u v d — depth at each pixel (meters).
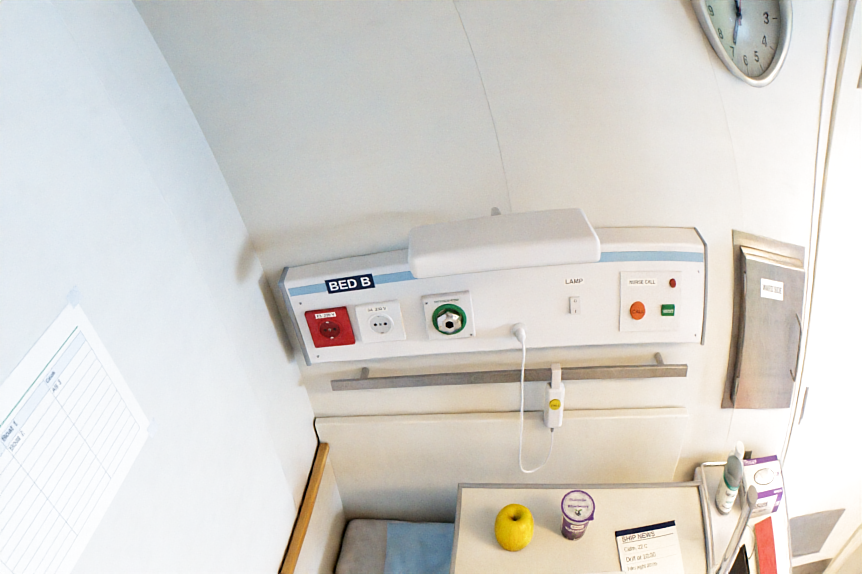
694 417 0.522
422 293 0.776
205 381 0.805
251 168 0.852
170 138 0.767
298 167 0.802
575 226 0.462
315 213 0.847
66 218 0.591
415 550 0.996
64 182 0.591
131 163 0.687
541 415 0.799
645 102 0.302
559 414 0.738
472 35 0.472
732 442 0.430
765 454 0.300
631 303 0.510
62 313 0.581
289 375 1.073
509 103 0.508
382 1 0.521
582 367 0.661
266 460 0.972
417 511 1.166
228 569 0.858
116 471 0.642
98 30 0.651
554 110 0.460
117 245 0.657
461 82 0.538
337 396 1.113
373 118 0.667
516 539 0.671
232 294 0.886
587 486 0.654
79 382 0.598
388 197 0.747
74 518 0.589
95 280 0.624
